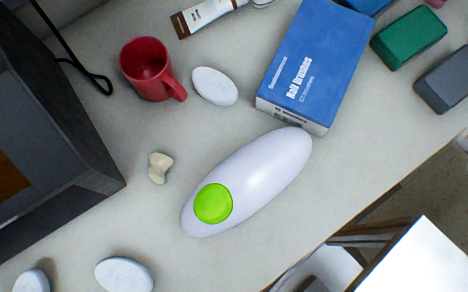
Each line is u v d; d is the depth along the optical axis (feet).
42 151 1.540
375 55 2.335
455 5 2.418
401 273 1.963
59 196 2.105
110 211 2.112
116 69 2.348
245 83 2.304
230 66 2.337
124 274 1.940
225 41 2.384
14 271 2.037
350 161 2.159
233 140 2.208
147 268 2.026
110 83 2.303
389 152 2.168
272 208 2.097
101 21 2.443
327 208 2.090
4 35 1.563
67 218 2.071
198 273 2.013
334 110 1.983
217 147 2.198
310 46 2.087
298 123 2.143
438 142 2.177
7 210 1.566
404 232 2.048
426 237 2.008
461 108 2.230
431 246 1.995
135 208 2.114
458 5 2.417
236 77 2.316
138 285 1.910
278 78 2.039
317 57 2.068
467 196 4.986
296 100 2.002
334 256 4.355
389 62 2.256
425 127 2.203
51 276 2.025
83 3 2.383
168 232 2.074
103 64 2.360
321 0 2.164
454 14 2.400
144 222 2.092
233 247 2.045
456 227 4.882
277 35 2.388
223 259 2.029
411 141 2.182
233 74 2.322
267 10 2.438
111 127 2.246
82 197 2.101
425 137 2.187
